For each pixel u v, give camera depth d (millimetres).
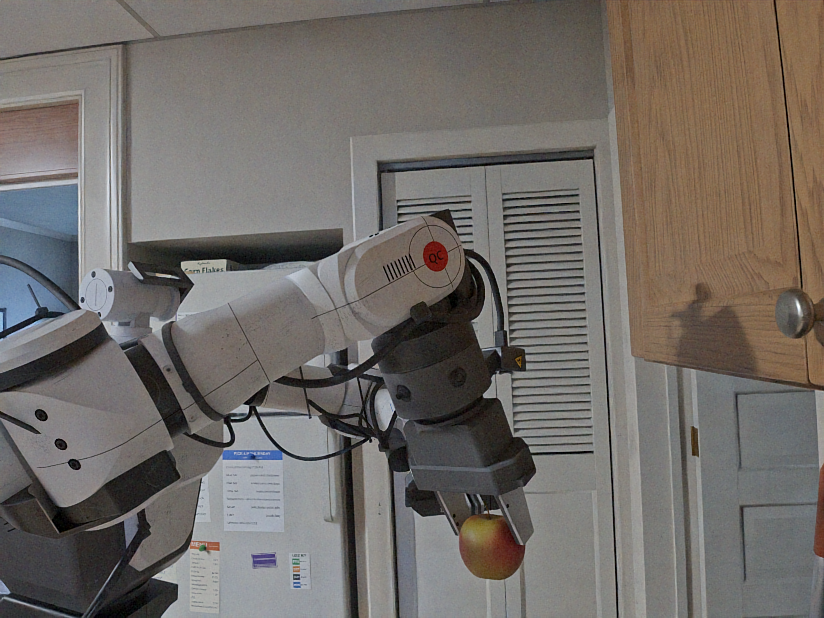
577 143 1875
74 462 326
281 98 1995
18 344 316
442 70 1943
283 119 1991
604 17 1859
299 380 438
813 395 1624
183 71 2037
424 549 1920
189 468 722
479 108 1925
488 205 1938
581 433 1879
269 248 2327
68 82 2064
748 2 384
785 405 1625
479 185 1944
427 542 1920
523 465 451
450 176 1955
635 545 1736
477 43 1935
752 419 1631
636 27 622
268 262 2753
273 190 1983
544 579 1877
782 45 344
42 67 2075
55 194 4535
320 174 1969
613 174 1802
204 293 1938
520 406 1911
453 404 441
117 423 322
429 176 1962
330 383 435
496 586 1881
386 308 395
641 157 657
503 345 548
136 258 2088
